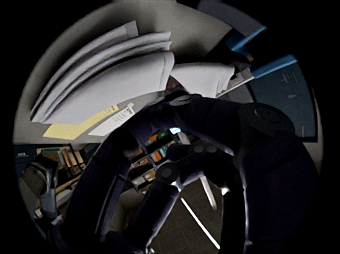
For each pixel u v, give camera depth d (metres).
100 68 0.061
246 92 1.262
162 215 0.052
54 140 0.127
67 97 0.060
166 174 0.068
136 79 0.100
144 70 0.082
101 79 0.069
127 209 2.831
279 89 0.577
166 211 0.054
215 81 0.146
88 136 0.293
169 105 0.050
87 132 0.259
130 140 0.050
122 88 0.113
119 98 0.135
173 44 0.104
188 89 0.242
